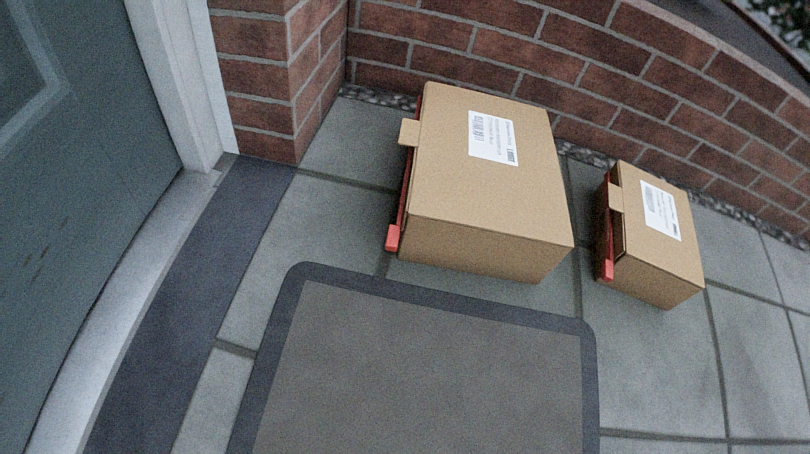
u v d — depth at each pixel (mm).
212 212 536
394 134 677
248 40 421
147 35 364
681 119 611
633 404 441
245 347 433
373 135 669
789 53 861
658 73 556
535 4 532
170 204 528
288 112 511
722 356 495
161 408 374
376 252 532
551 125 721
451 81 698
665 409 438
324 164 615
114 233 439
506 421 413
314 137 649
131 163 441
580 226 610
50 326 343
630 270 498
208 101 511
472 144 523
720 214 702
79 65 304
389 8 599
